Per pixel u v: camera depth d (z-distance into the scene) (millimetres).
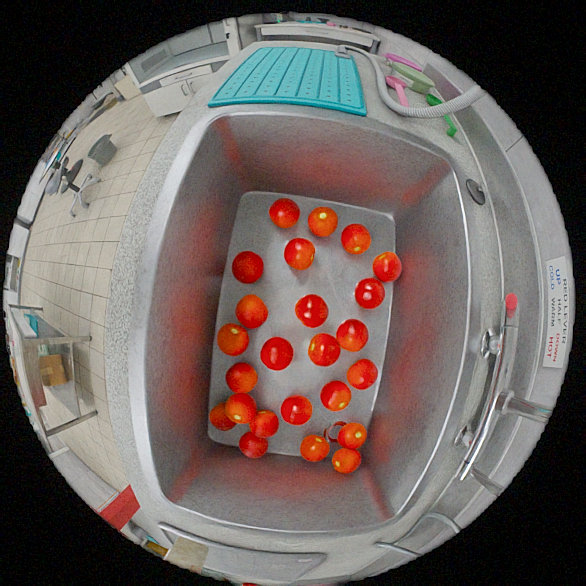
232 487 292
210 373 459
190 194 257
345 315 472
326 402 400
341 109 234
